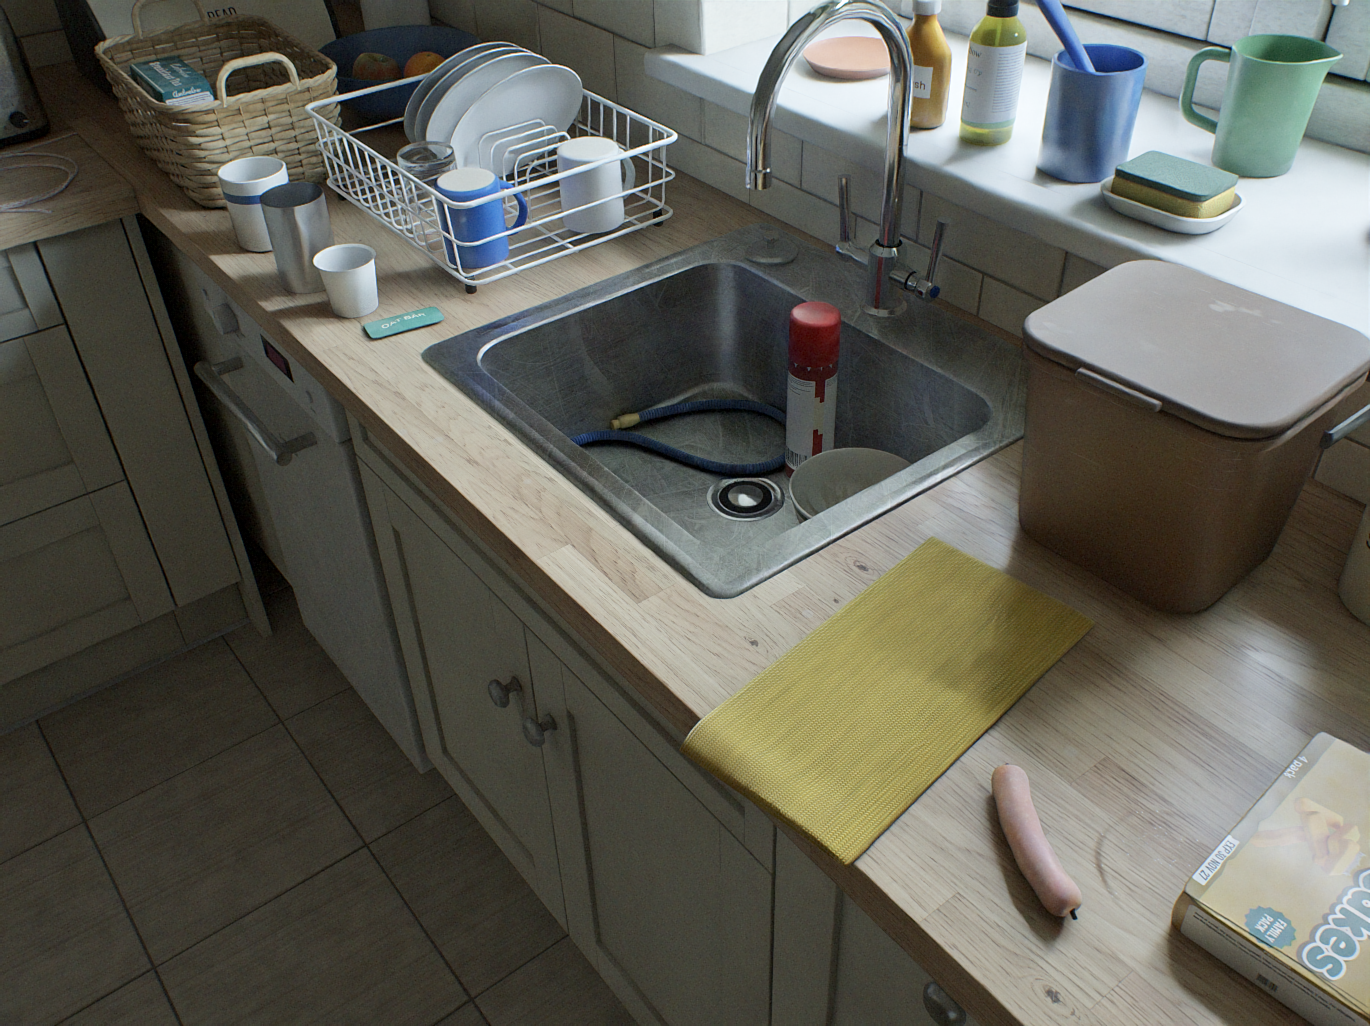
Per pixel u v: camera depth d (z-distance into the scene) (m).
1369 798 0.810
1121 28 1.450
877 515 1.111
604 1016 1.713
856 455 1.380
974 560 1.050
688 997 1.366
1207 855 0.821
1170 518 0.947
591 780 1.338
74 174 1.781
